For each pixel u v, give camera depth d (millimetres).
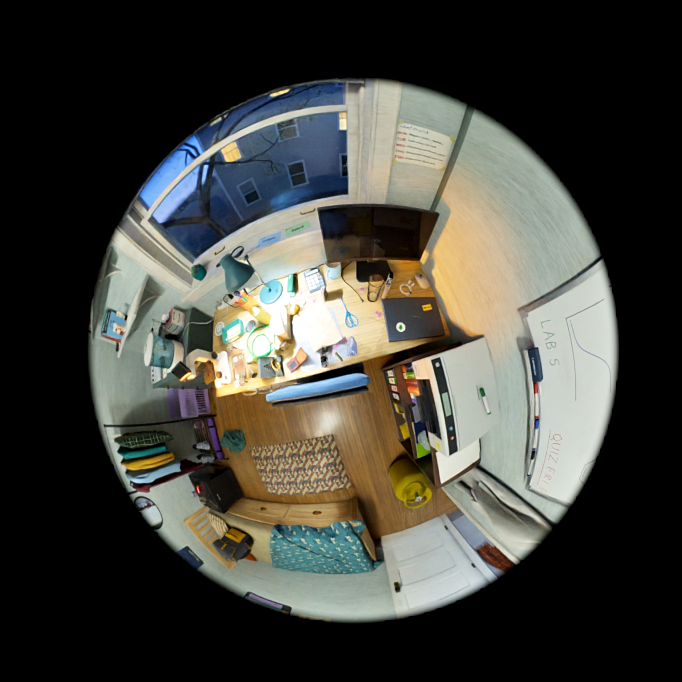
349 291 771
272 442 1290
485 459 510
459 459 543
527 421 286
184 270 436
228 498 828
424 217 440
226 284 377
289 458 1254
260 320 664
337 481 1213
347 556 551
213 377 565
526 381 309
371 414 1356
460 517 890
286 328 669
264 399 1374
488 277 403
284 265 745
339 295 763
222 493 799
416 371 602
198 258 471
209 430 1174
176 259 348
